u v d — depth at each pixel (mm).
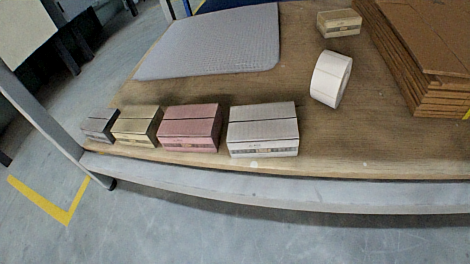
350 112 335
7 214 626
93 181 628
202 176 347
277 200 295
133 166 399
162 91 518
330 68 298
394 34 346
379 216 367
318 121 340
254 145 301
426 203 219
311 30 543
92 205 564
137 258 435
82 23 2081
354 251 344
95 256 453
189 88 494
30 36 925
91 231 505
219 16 716
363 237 354
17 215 608
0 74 262
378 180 415
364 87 363
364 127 308
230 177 334
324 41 494
